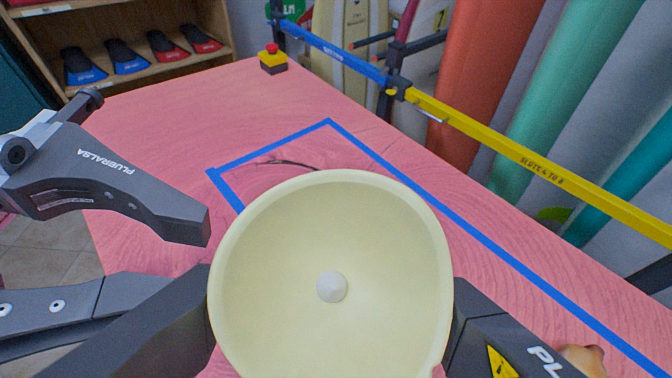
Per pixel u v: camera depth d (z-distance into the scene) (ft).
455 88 3.001
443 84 2.942
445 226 1.938
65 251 4.500
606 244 4.346
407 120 4.316
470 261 1.773
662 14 2.949
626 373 1.413
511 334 0.273
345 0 4.279
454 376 0.309
